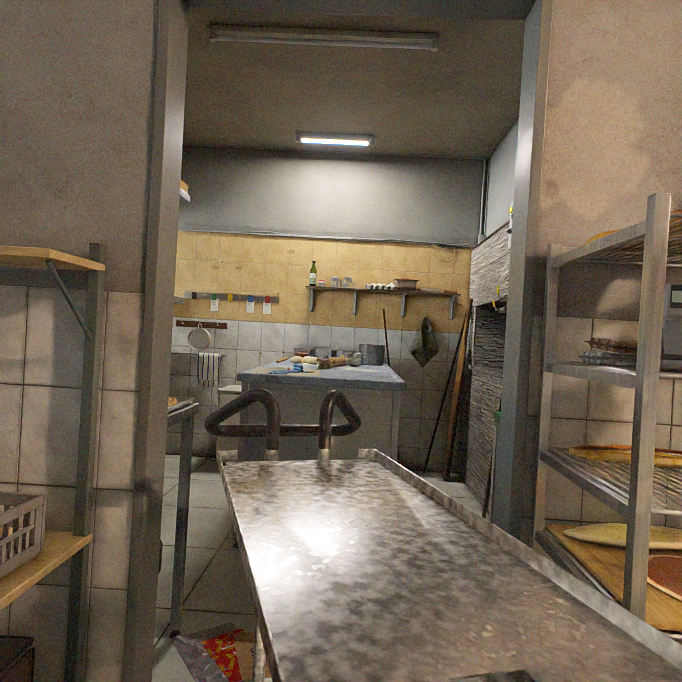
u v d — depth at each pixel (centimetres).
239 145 459.2
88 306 130.4
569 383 131.8
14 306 136.1
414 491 88.9
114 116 135.1
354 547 63.9
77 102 135.4
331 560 59.8
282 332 462.2
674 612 88.0
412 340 458.7
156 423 139.8
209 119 406.3
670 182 130.9
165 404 145.5
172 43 136.0
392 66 311.5
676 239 98.0
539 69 130.8
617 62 131.1
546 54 130.7
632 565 83.3
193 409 190.2
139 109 134.9
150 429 135.9
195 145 463.4
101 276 131.4
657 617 86.0
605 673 42.1
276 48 299.3
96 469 135.7
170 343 146.6
